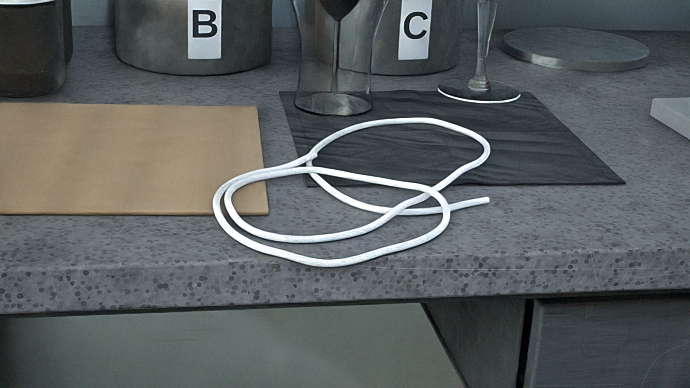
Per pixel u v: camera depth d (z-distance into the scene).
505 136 0.877
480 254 0.668
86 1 1.162
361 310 1.357
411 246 0.667
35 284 0.623
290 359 1.365
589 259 0.682
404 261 0.660
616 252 0.684
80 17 1.167
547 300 0.731
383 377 1.399
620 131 0.911
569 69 1.093
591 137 0.892
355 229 0.680
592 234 0.703
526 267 0.676
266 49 1.048
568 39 1.177
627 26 1.282
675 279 0.699
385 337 1.378
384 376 1.398
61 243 0.651
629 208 0.749
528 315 0.795
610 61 1.092
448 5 1.037
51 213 0.688
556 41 1.165
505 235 0.695
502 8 1.247
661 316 0.744
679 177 0.813
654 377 0.761
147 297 0.638
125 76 0.992
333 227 0.693
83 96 0.928
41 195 0.711
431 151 0.833
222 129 0.855
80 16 1.167
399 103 0.947
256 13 1.016
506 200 0.752
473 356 0.856
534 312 0.737
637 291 0.735
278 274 0.648
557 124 0.914
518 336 0.753
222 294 0.646
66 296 0.629
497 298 0.718
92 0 1.163
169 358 1.335
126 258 0.636
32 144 0.801
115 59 1.045
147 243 0.657
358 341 1.373
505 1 1.244
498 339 0.795
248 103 0.933
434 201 0.743
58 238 0.657
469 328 0.865
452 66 1.076
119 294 0.635
